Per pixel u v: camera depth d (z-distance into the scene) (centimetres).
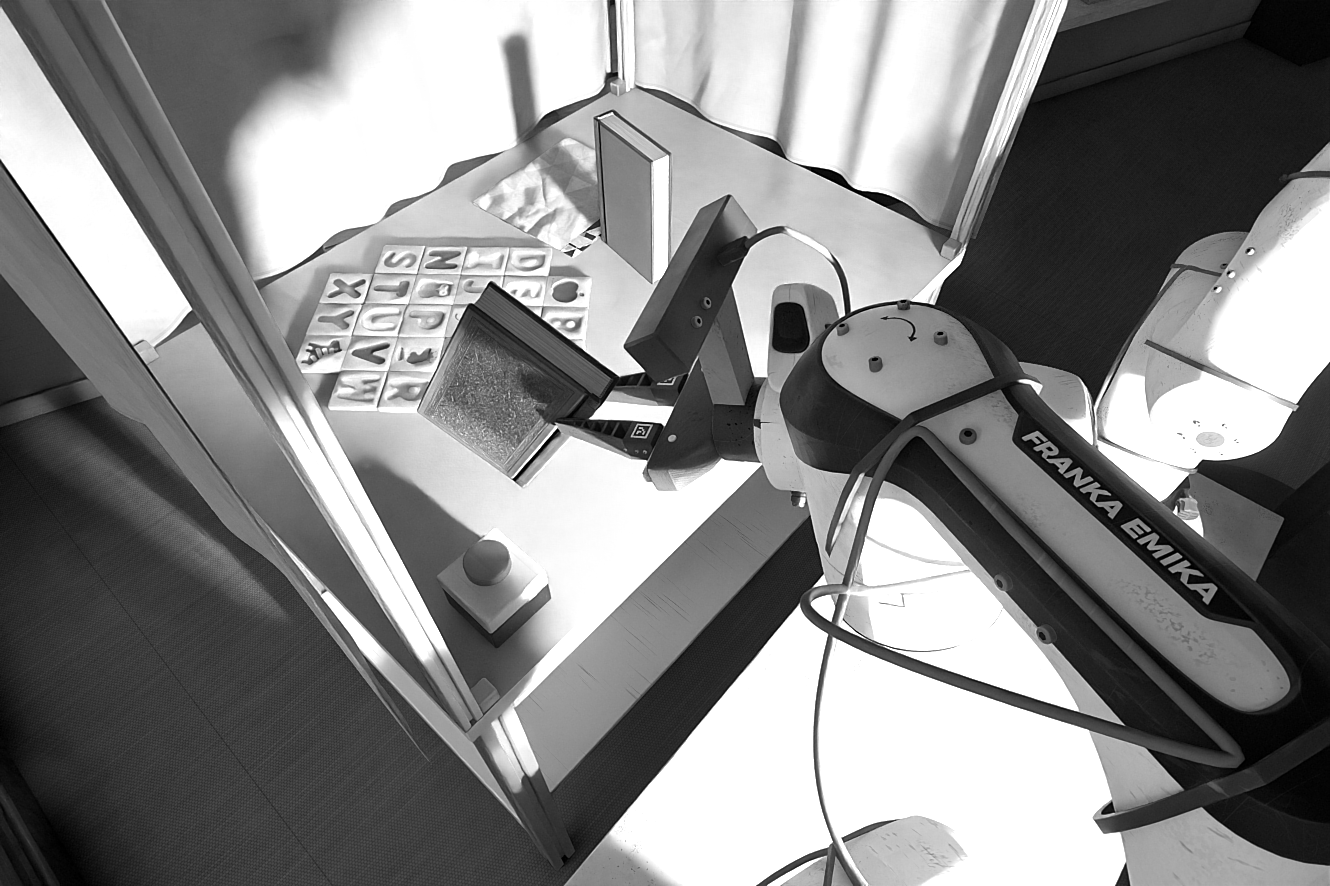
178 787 136.7
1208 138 257.6
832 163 114.2
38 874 121.0
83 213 80.7
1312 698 21.5
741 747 83.4
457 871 129.0
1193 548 25.0
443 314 95.7
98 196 81.8
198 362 91.8
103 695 146.4
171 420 31.3
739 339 47.9
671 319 41.1
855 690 87.2
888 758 82.8
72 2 20.8
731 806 79.9
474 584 68.7
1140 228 229.5
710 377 48.8
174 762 139.2
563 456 83.8
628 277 100.8
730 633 154.0
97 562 163.1
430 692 68.4
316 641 152.8
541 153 117.4
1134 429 80.2
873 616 39.1
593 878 76.0
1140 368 80.4
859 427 31.6
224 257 27.7
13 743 141.1
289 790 136.5
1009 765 82.4
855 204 110.1
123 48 22.1
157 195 24.9
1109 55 272.3
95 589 159.4
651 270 98.0
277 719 143.8
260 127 89.8
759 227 107.0
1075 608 24.7
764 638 153.4
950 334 32.8
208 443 84.7
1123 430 80.8
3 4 20.8
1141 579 24.7
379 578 45.1
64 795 135.9
